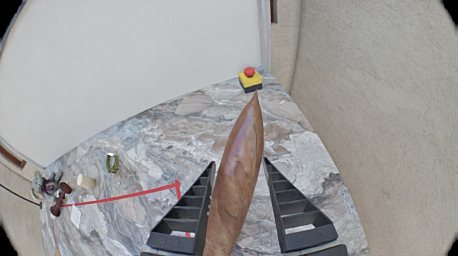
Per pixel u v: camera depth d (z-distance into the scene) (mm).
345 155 616
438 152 123
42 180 316
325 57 521
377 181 413
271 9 503
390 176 338
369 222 454
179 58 449
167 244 78
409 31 118
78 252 247
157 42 373
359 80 398
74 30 196
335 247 60
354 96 454
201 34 400
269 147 410
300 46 650
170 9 300
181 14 324
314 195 319
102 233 313
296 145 400
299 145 398
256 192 351
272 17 540
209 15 352
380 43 240
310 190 328
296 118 446
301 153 385
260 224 307
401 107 253
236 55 504
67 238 275
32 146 359
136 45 352
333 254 56
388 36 198
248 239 291
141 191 391
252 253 270
